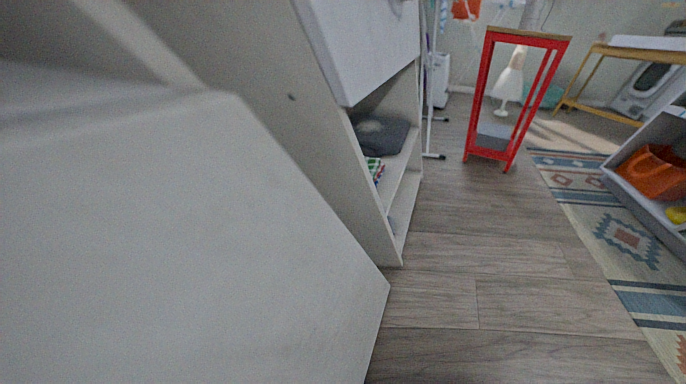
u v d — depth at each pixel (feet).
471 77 8.575
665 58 4.928
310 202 0.649
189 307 0.379
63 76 0.342
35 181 0.248
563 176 4.285
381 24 0.950
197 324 0.395
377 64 0.926
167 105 0.341
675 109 3.006
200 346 0.405
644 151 3.538
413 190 2.960
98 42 0.332
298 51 0.578
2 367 0.249
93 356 0.297
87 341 0.290
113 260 0.298
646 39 5.017
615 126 7.467
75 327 0.281
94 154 0.277
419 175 3.277
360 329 1.212
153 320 0.341
